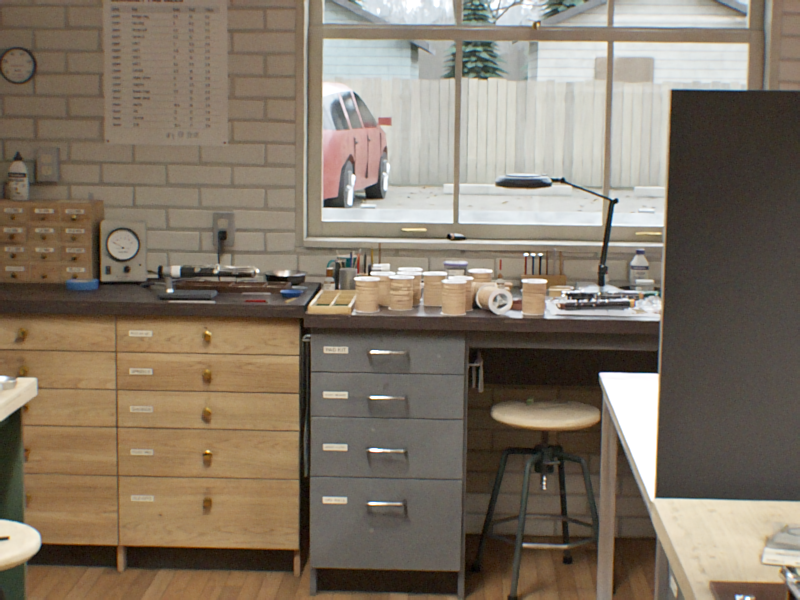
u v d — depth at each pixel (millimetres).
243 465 4856
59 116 5265
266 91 5220
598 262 5251
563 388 5320
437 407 4620
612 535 4031
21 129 5275
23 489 3652
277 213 5277
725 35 5226
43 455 4880
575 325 4537
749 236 2655
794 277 2660
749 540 2409
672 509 2579
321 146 5337
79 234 5143
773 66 5135
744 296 2669
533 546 4709
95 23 5214
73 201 5194
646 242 5322
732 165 2640
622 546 5282
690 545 2379
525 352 5276
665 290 2675
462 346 4591
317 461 4659
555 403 4901
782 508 2594
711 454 2711
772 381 2687
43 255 5138
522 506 4707
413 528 4675
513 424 4693
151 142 5259
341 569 4775
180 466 4866
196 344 4809
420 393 4617
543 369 5281
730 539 2413
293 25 5186
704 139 2636
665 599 2776
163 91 5233
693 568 2265
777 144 2631
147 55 5219
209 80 5221
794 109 2621
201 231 5299
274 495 4865
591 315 4602
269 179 5263
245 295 4942
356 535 4686
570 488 5364
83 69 5236
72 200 5236
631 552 5216
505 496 5379
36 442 4875
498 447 5355
